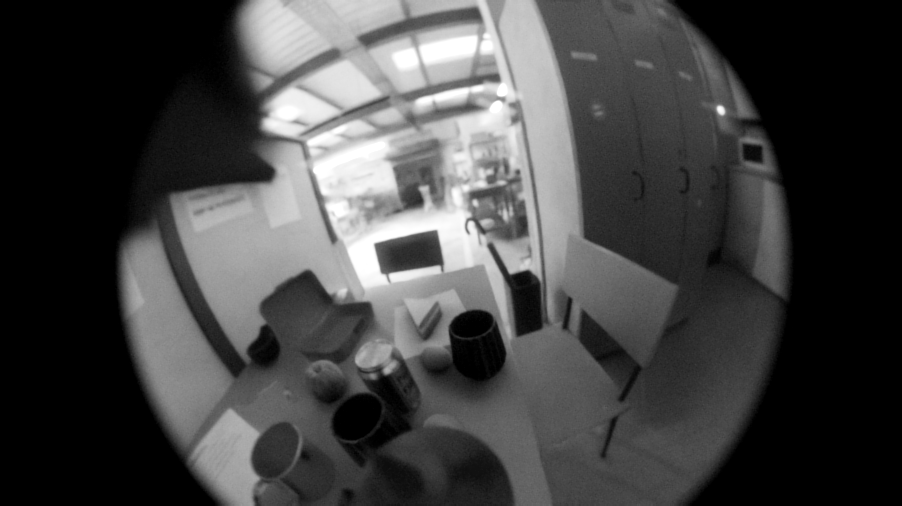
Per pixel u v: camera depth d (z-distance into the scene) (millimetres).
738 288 887
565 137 647
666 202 666
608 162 626
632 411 684
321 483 171
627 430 620
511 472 189
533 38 552
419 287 705
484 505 58
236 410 298
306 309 539
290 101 3871
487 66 5203
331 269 1140
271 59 2136
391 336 495
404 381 273
